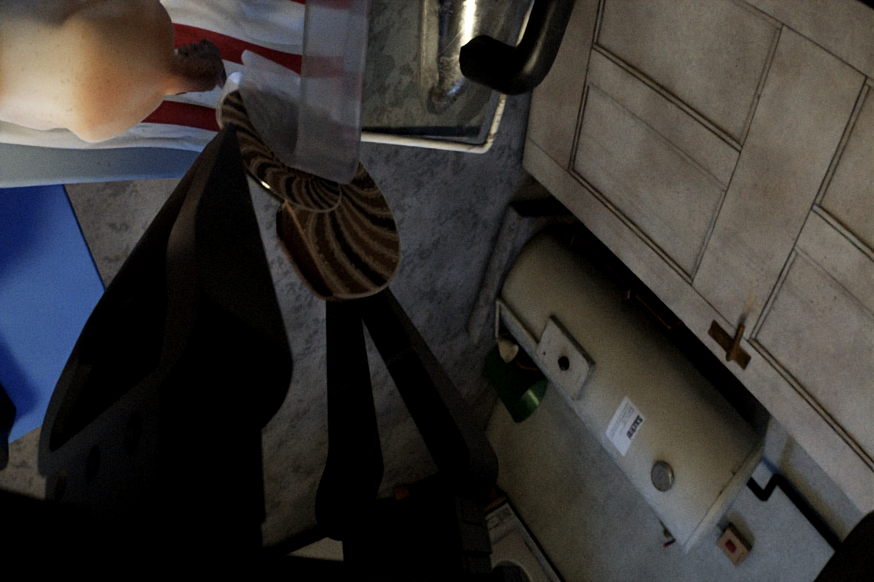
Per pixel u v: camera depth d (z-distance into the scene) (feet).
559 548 8.816
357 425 0.503
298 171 0.484
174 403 0.217
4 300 1.566
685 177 4.729
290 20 1.187
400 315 0.514
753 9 3.672
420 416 0.462
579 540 8.460
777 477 5.716
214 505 0.217
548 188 6.410
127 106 0.685
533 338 6.907
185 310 0.227
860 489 3.805
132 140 1.082
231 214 0.310
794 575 5.697
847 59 3.152
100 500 0.216
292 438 6.605
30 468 4.325
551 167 6.257
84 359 0.285
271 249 5.009
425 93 1.562
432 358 0.512
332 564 0.291
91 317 0.306
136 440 0.220
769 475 5.953
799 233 3.847
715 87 4.195
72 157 1.015
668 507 5.559
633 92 4.929
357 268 0.452
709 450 5.303
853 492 3.870
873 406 3.608
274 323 0.274
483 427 10.000
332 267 0.427
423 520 0.435
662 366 5.909
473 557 0.427
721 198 4.425
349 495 0.490
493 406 9.810
